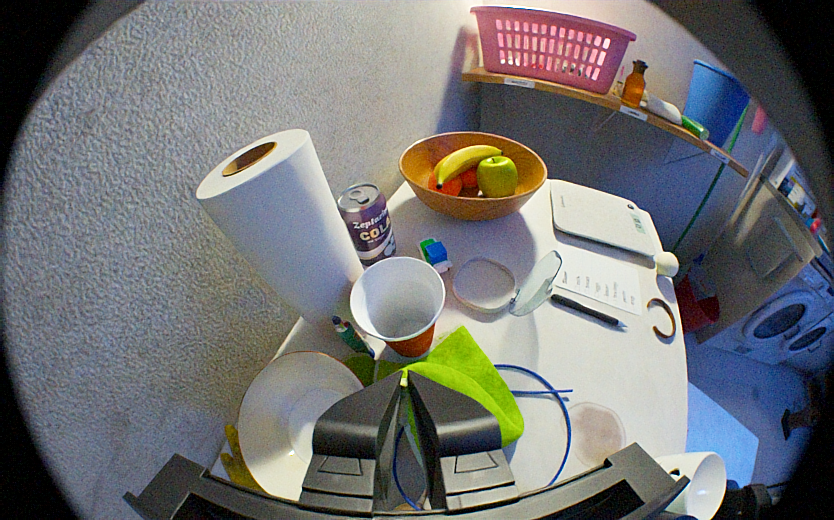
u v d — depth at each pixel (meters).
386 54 0.309
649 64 0.476
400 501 0.161
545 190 0.441
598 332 0.250
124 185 0.083
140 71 0.057
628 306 0.264
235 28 0.105
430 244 0.317
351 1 0.192
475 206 0.296
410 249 0.364
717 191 0.613
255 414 0.175
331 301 0.204
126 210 0.090
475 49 0.708
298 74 0.195
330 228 0.169
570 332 0.257
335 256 0.183
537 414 0.204
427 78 0.465
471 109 0.889
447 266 0.310
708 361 0.672
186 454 0.144
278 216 0.126
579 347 0.243
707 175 0.611
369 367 0.221
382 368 0.211
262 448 0.158
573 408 0.200
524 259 0.334
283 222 0.130
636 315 0.253
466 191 0.433
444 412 0.067
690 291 0.719
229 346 0.216
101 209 0.069
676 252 1.012
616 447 0.159
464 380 0.177
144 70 0.059
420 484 0.172
